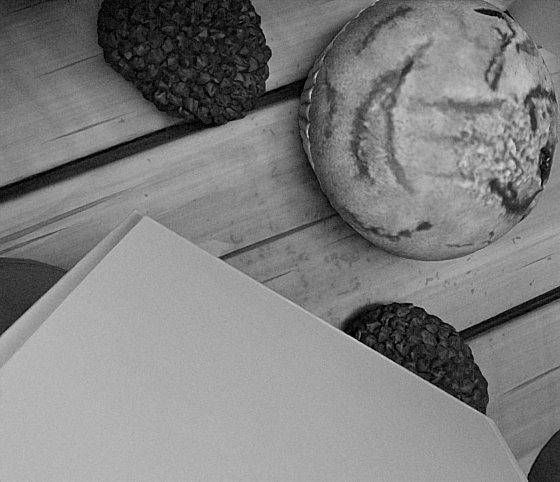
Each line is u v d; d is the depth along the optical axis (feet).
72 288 0.337
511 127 1.120
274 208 1.275
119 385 0.282
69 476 0.216
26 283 1.026
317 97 1.120
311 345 0.453
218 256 1.261
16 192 1.202
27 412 0.233
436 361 1.231
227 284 0.472
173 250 0.473
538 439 1.453
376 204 1.113
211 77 1.090
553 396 1.451
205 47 1.089
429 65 1.086
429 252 1.154
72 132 1.182
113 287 0.365
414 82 1.082
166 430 0.271
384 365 0.500
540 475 1.426
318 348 0.456
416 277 1.352
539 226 1.402
